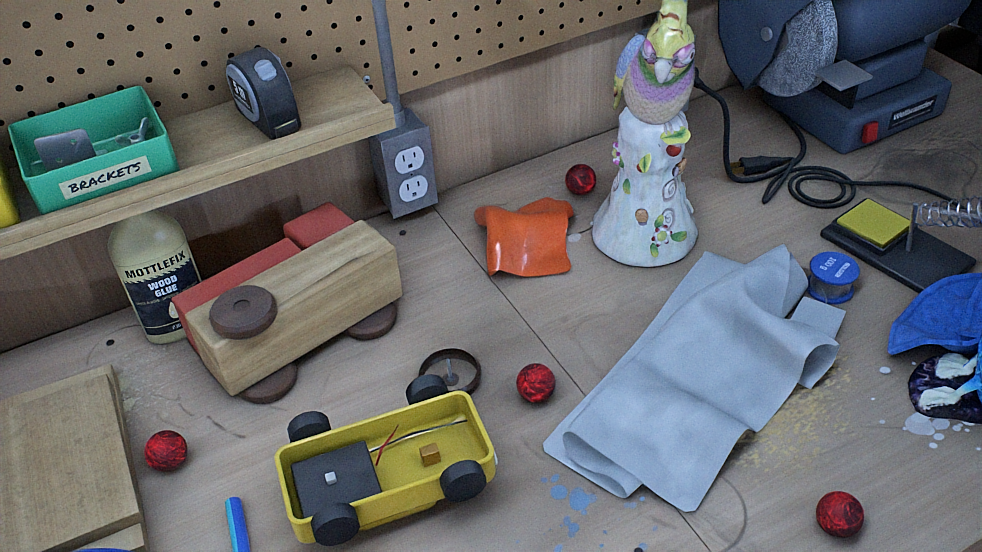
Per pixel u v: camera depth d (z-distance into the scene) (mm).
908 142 1114
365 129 825
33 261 901
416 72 951
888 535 732
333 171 1008
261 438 839
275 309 820
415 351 907
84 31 769
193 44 821
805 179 1067
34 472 783
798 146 1121
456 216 1059
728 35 1080
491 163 1113
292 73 884
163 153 758
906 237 968
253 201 982
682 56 784
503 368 884
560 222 1008
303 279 865
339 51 894
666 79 806
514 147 1115
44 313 941
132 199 756
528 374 829
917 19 1027
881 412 821
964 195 1035
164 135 751
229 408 867
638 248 966
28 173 758
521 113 1089
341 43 890
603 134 1163
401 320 940
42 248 897
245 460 821
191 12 803
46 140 724
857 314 910
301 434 759
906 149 1104
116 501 756
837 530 714
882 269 948
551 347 901
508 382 871
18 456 796
